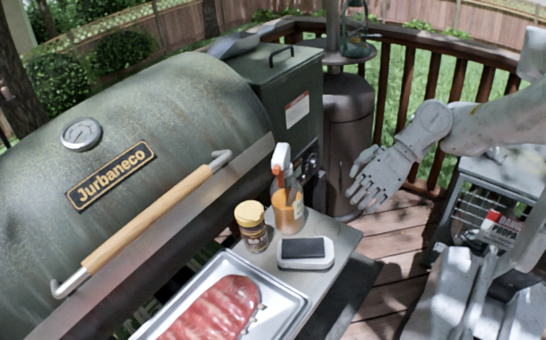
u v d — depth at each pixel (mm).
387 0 7201
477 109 434
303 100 858
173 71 626
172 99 573
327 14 1149
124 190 473
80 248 414
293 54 800
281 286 566
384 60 1438
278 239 689
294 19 1594
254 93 680
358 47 1114
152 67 663
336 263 622
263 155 697
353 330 1226
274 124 781
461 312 858
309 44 1338
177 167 539
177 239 566
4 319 312
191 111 579
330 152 1397
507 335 714
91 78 5870
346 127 1302
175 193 466
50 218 393
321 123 1005
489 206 1176
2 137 630
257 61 804
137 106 539
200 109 591
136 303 541
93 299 428
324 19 1540
